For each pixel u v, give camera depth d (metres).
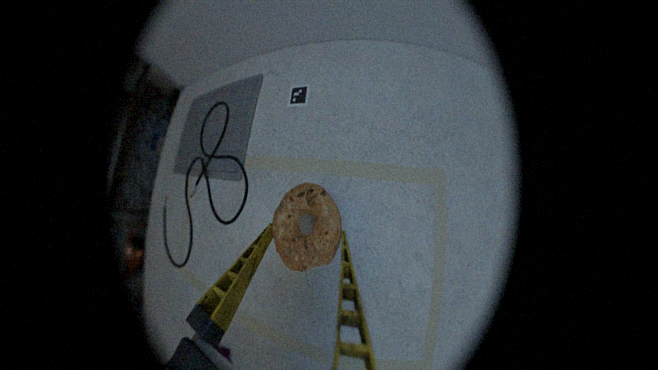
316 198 0.133
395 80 0.272
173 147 0.436
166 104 1.251
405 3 0.209
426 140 0.232
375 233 0.225
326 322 0.212
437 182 0.213
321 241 0.120
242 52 0.390
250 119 0.338
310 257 0.118
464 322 0.148
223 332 0.073
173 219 0.356
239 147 0.328
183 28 0.278
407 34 0.267
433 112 0.238
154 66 0.358
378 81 0.280
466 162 0.203
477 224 0.177
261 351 0.222
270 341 0.224
